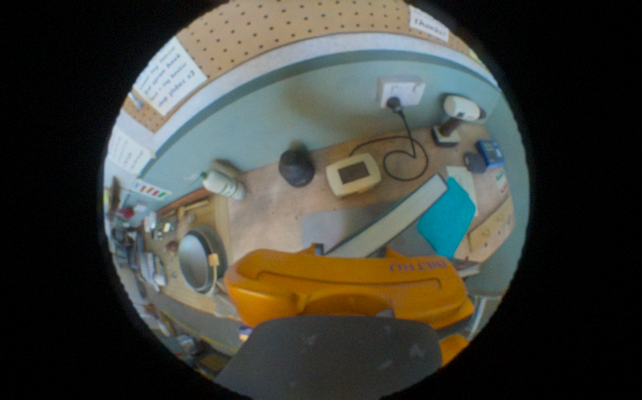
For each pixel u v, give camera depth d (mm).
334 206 445
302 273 112
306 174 428
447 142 384
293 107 318
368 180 397
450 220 349
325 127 409
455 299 55
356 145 479
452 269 86
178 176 426
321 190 465
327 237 422
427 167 413
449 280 75
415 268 103
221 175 395
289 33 135
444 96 290
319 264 124
